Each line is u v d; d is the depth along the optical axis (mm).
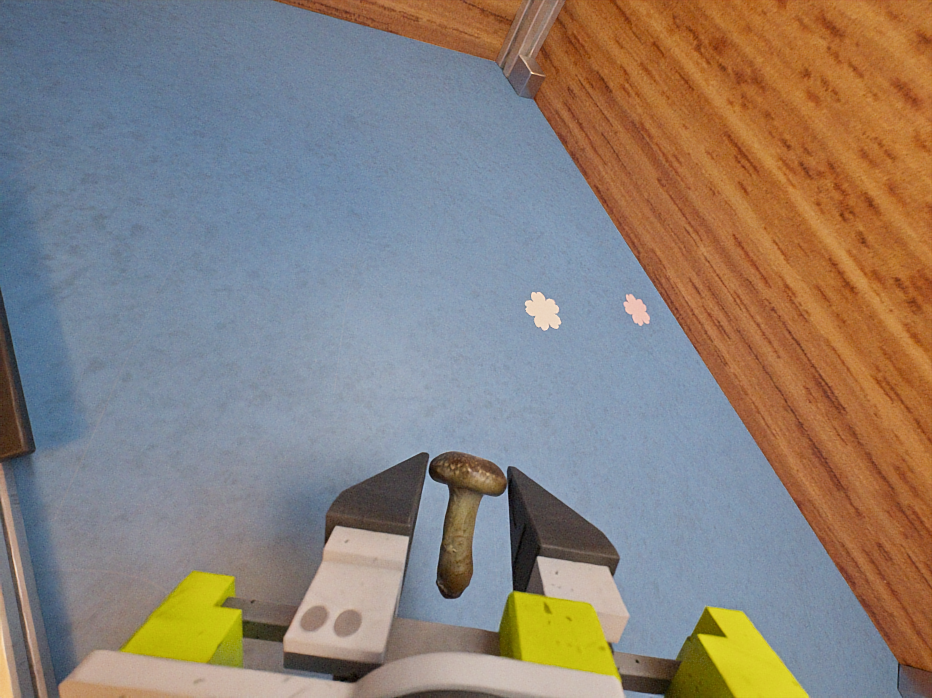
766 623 305
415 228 305
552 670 64
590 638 72
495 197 378
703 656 79
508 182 402
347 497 103
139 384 174
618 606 86
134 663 65
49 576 137
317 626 73
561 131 505
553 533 102
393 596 82
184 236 213
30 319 165
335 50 355
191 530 161
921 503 321
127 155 217
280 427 195
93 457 156
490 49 498
